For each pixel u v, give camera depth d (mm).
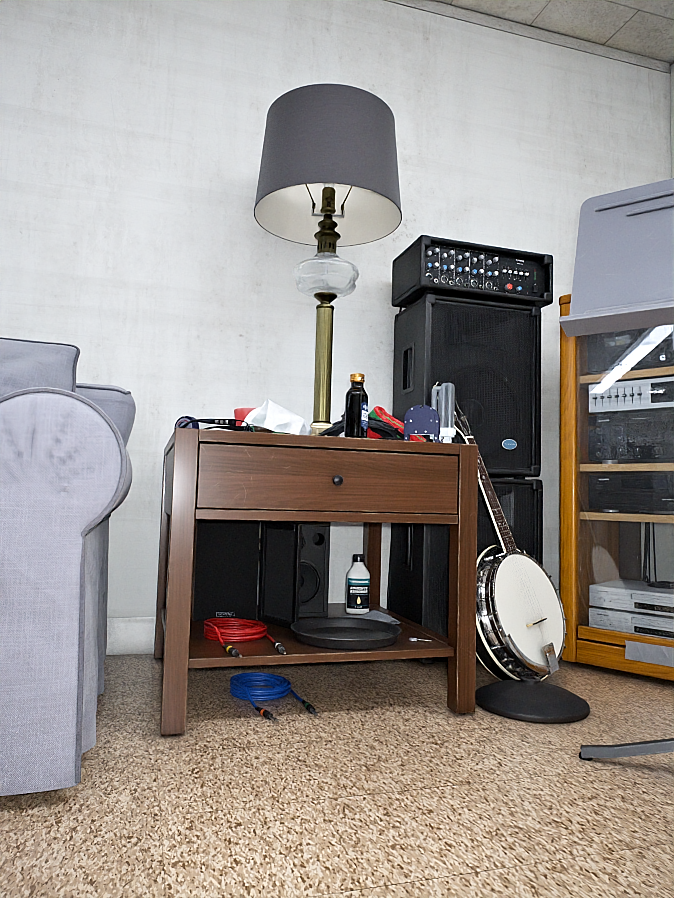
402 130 2195
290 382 2025
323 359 1743
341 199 1993
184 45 2002
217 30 2036
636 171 2464
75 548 972
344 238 1992
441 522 1401
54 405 975
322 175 1600
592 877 797
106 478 990
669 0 2212
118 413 1683
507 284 1937
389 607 2020
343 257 2103
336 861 816
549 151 2358
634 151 2468
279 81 2082
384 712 1392
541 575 1730
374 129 1665
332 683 1599
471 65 2289
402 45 2217
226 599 1640
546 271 1990
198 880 767
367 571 1793
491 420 1979
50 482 963
